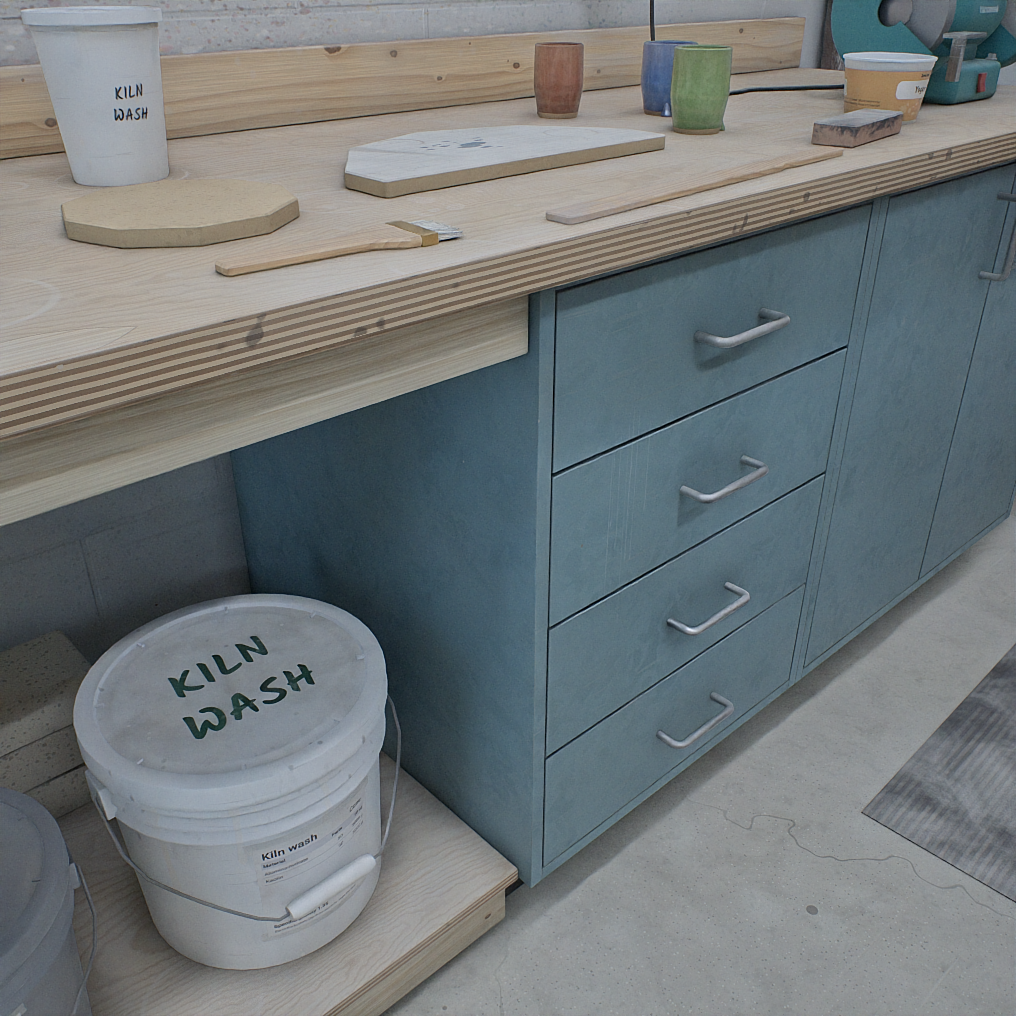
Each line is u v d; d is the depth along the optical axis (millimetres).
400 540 1105
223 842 918
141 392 554
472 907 1114
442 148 998
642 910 1241
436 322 752
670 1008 1124
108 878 1140
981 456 1679
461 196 870
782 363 1108
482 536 981
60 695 1156
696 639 1207
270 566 1406
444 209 825
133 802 913
